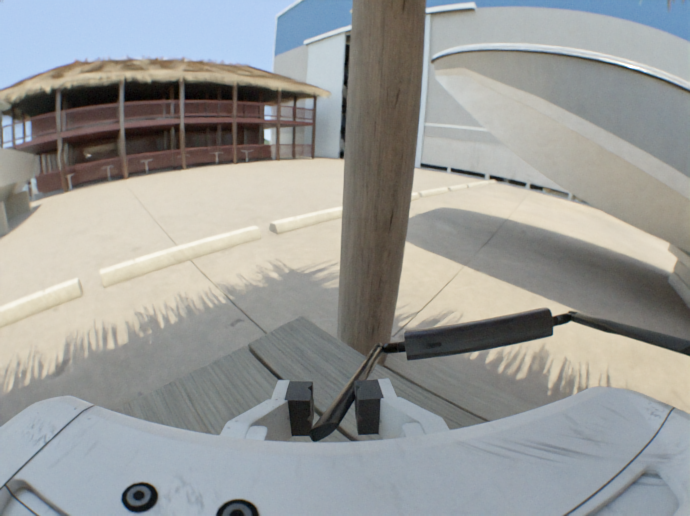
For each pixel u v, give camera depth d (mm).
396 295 727
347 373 419
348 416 341
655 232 1644
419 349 163
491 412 626
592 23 6693
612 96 1302
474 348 154
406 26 422
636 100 1144
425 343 162
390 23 416
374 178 557
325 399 367
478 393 696
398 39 432
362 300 682
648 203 1522
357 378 117
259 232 3030
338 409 87
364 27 437
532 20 8746
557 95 1718
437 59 2531
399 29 423
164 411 297
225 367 402
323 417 80
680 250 2208
